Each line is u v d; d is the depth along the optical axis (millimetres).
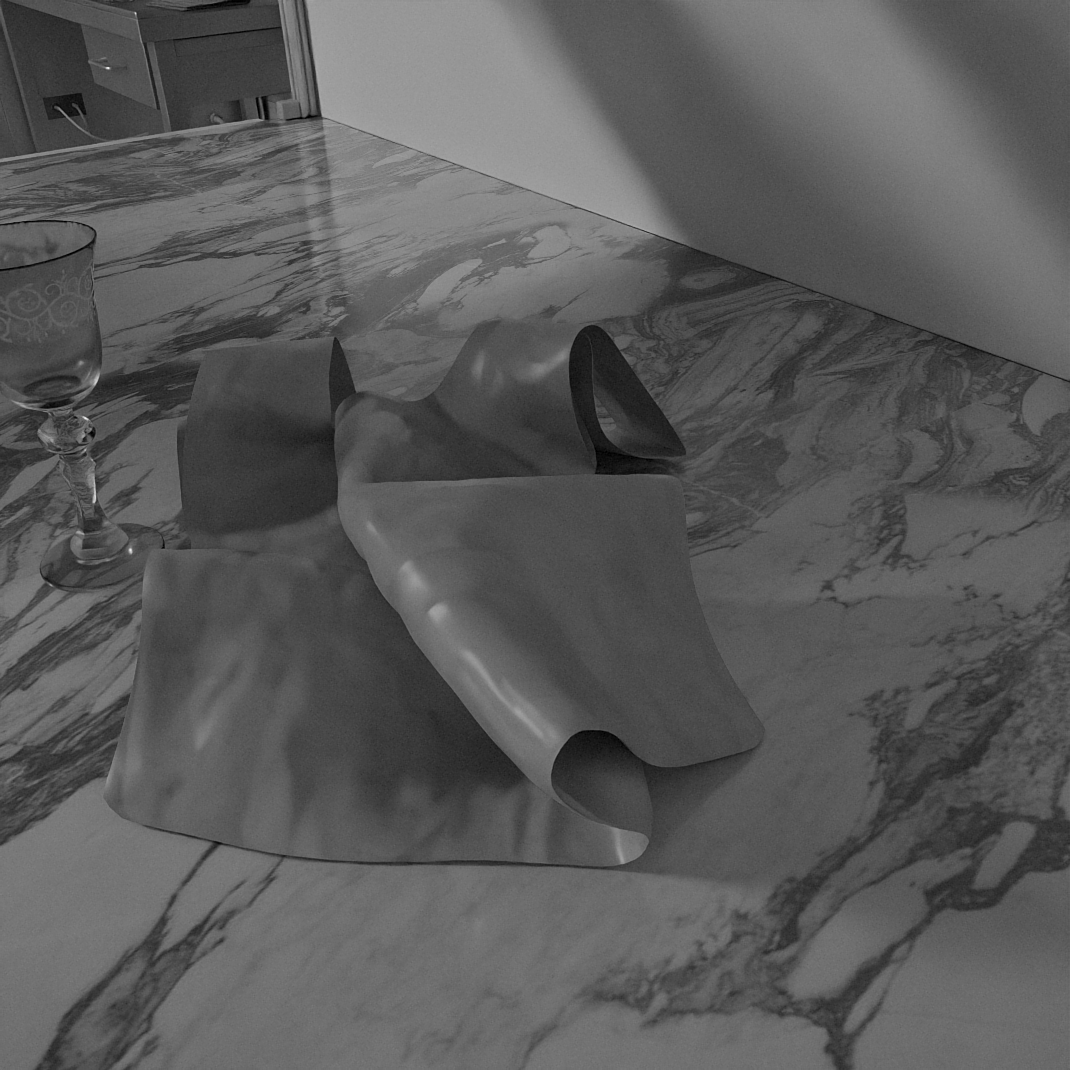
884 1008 257
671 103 716
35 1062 252
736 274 698
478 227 803
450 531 309
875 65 578
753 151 670
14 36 2884
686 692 329
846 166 616
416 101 989
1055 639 373
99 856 304
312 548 424
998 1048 248
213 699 312
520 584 305
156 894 292
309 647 311
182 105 2054
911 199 587
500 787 318
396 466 394
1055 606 388
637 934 277
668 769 326
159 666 316
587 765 284
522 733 256
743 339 606
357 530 327
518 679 265
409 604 297
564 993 263
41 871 300
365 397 449
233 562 317
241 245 784
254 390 432
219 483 440
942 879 288
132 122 3219
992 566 411
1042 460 479
